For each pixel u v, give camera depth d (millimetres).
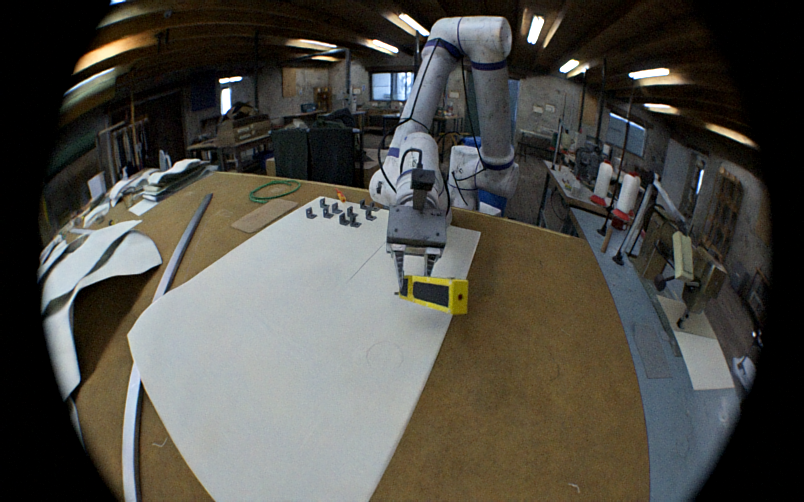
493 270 699
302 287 603
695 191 4632
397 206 509
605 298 591
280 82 6592
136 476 113
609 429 286
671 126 4425
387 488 260
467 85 7422
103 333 309
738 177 1507
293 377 398
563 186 1549
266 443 286
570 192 1448
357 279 642
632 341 446
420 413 365
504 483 257
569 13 1816
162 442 207
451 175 1211
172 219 916
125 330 358
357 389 395
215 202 1075
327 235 820
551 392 380
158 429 222
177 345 388
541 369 425
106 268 374
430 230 488
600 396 349
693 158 3647
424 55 717
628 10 1048
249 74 5457
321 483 254
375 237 821
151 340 355
